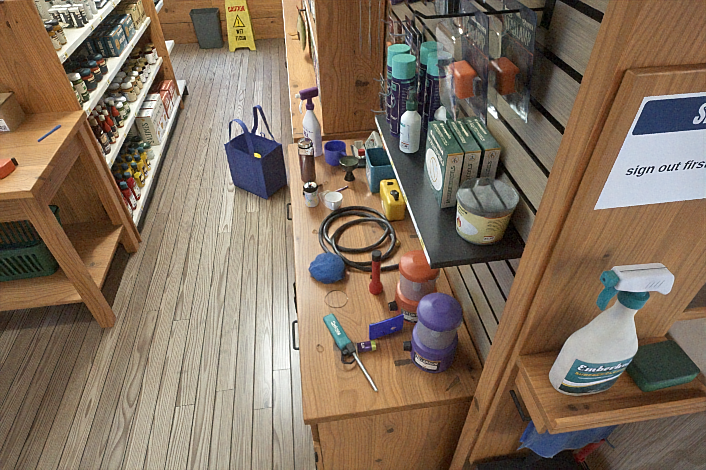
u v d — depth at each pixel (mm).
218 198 2976
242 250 2595
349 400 1052
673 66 451
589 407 700
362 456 1242
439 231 826
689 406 689
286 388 1939
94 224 2452
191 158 3356
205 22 4919
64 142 1878
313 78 2613
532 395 732
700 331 848
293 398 1904
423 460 1326
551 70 649
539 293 673
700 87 458
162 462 1716
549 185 596
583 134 513
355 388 1074
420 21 1281
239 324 2199
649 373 707
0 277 2112
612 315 613
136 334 2164
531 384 732
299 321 1226
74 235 2386
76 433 1806
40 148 1828
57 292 2085
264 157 2760
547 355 771
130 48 2967
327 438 1135
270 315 2238
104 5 2691
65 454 1745
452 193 854
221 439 1779
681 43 442
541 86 680
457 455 1180
